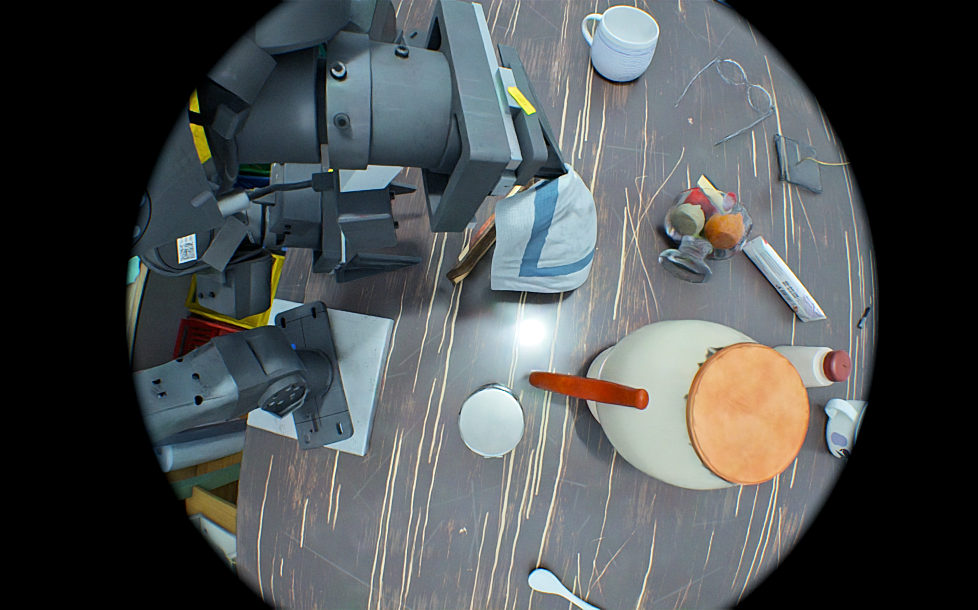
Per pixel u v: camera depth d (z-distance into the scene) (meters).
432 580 0.393
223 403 0.248
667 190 0.472
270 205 0.256
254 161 0.129
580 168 0.480
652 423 0.223
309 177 0.262
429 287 0.456
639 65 0.459
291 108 0.113
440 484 0.414
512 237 0.263
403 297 0.454
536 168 0.141
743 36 0.526
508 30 0.528
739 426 0.190
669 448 0.213
